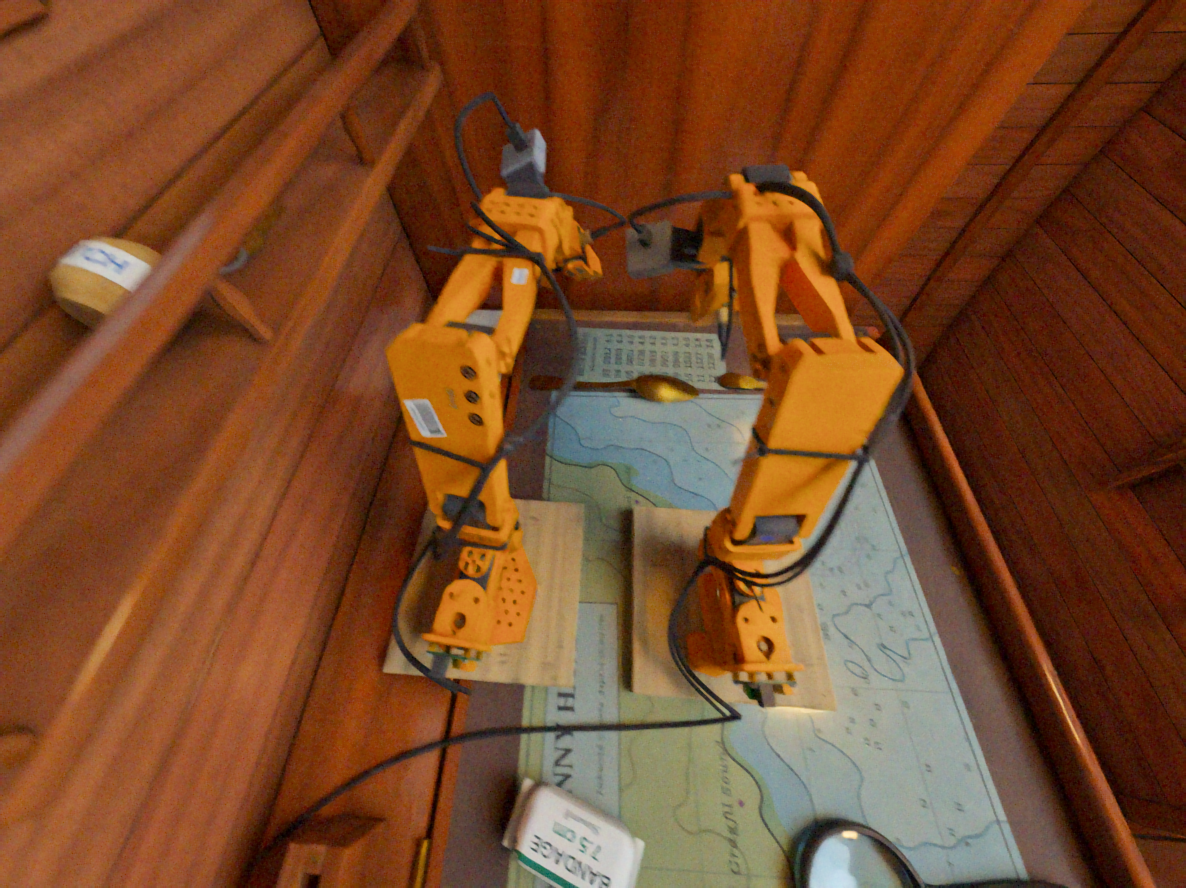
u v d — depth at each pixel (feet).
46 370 0.602
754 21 1.067
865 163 1.340
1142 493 3.058
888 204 1.449
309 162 0.897
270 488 1.024
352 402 1.351
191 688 0.840
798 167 1.362
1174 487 2.892
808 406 0.675
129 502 0.495
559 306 1.947
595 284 1.824
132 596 0.443
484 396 0.701
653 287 1.819
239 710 0.958
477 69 1.187
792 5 1.038
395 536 1.412
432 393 0.716
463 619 1.018
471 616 1.000
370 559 1.374
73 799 0.654
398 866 0.995
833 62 1.128
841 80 1.161
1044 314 3.777
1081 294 3.493
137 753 0.744
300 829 1.034
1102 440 3.310
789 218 0.819
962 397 4.587
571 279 1.808
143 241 0.722
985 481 4.281
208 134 0.831
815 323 0.807
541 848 0.909
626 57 1.144
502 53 1.153
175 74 0.764
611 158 1.371
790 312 1.897
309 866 0.857
